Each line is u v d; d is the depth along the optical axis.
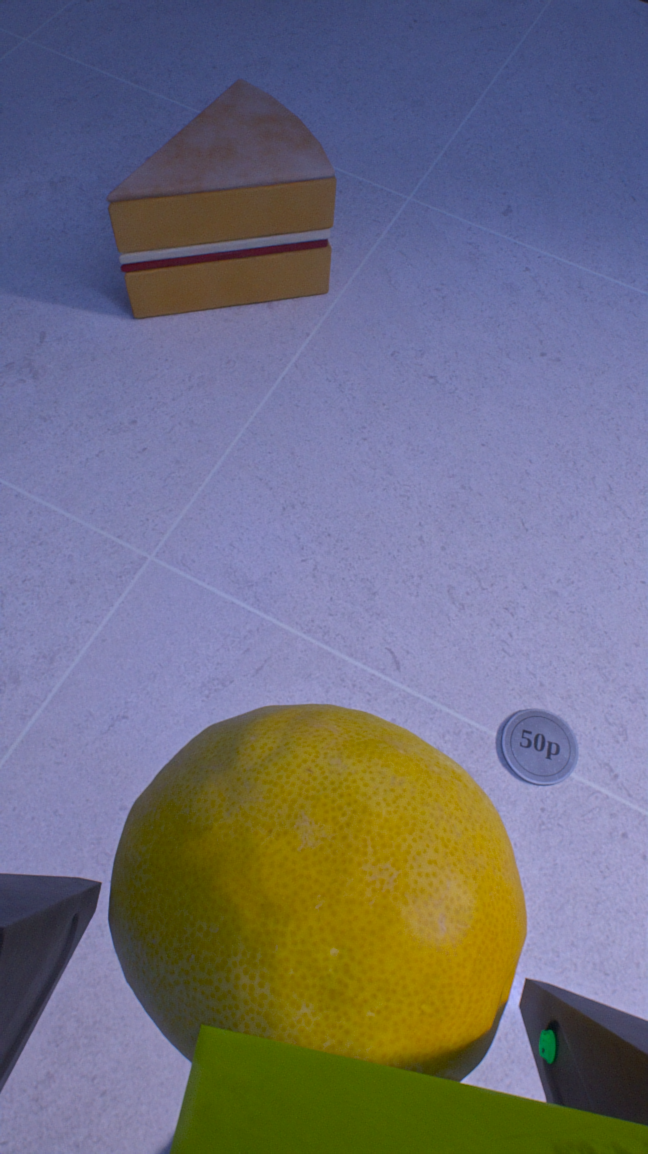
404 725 0.271
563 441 0.330
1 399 0.322
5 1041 0.092
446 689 0.278
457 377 0.342
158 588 0.288
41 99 0.407
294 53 0.437
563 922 0.246
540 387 0.342
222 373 0.335
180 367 0.335
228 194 0.299
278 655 0.280
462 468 0.320
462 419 0.332
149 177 0.293
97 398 0.325
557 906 0.248
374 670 0.279
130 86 0.416
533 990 0.123
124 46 0.431
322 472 0.316
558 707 0.277
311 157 0.304
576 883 0.251
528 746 0.268
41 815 0.251
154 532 0.299
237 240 0.320
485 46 0.451
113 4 0.447
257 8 0.454
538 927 0.245
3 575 0.287
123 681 0.272
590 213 0.394
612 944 0.244
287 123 0.312
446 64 0.441
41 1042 0.224
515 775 0.266
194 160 0.299
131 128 0.401
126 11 0.445
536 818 0.260
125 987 0.231
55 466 0.309
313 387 0.335
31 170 0.383
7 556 0.291
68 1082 0.220
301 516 0.306
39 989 0.103
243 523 0.303
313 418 0.327
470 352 0.348
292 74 0.429
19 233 0.364
